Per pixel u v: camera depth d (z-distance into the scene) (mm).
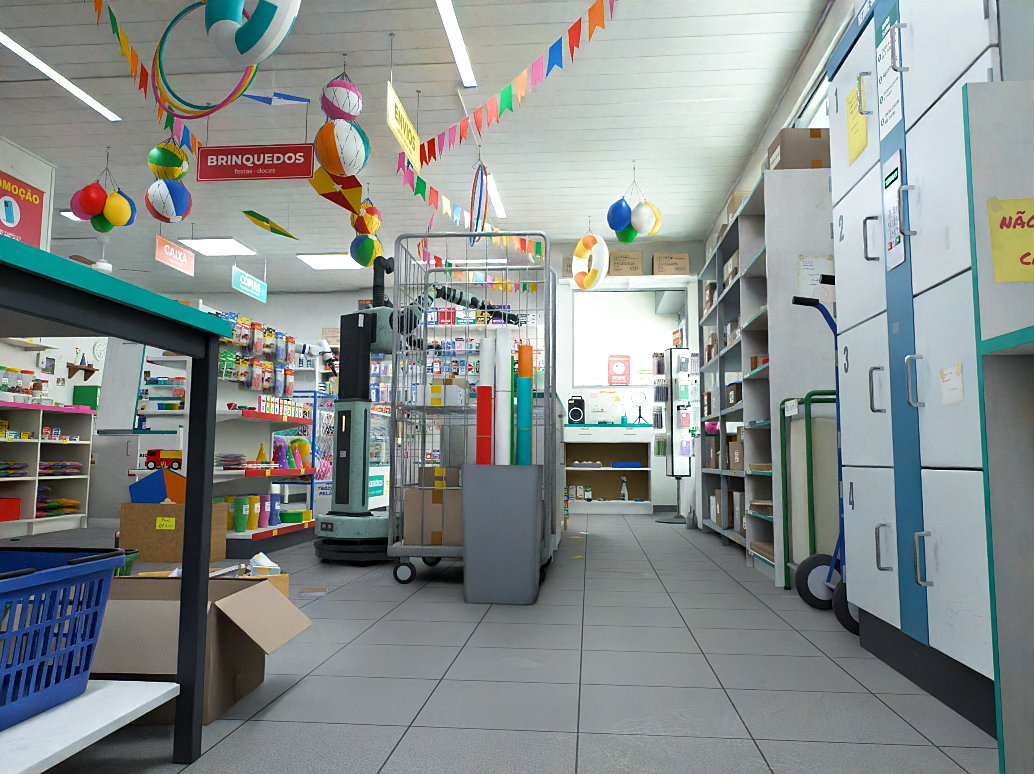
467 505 2967
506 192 6966
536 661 2107
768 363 3507
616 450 8245
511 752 1453
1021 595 1313
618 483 8208
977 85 1407
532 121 5498
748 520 4023
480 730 1570
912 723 1626
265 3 3084
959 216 1609
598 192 6952
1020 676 1300
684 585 3398
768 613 2786
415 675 1965
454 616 2703
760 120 5462
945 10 1668
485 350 3140
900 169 1905
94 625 1383
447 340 10533
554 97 5132
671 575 3690
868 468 2141
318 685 1874
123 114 5422
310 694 1802
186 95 5132
